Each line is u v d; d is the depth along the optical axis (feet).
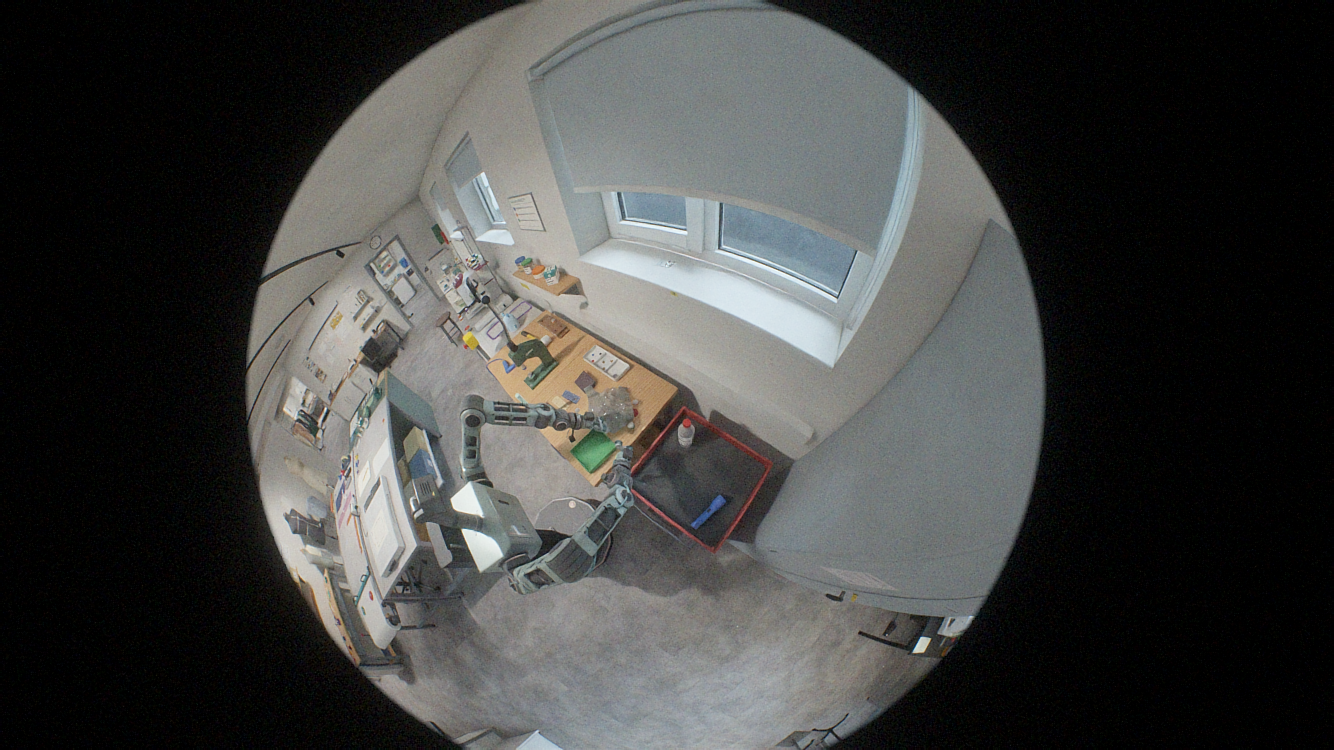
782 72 0.411
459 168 3.428
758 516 3.327
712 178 1.499
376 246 7.453
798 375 2.253
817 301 2.107
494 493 2.589
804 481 2.388
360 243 5.749
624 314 3.790
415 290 18.391
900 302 0.992
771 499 3.284
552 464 6.378
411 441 5.753
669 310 2.988
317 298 4.496
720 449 3.336
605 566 4.801
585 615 4.099
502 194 3.164
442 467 6.631
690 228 2.457
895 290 0.977
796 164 0.986
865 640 2.054
